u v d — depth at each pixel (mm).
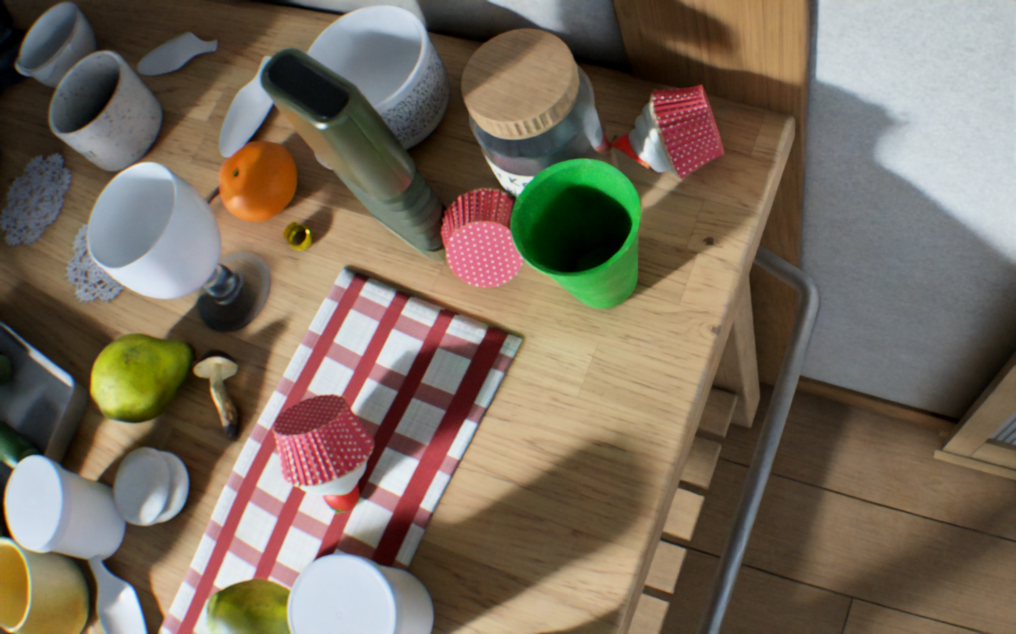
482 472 595
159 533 585
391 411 613
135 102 688
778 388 707
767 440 689
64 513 512
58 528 506
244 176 650
